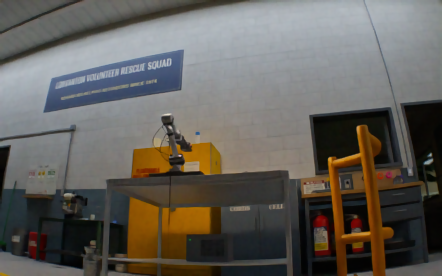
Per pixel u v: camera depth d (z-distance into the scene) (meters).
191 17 5.436
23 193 4.969
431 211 4.997
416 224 3.371
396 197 3.009
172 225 3.618
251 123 4.410
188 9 5.534
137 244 3.627
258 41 4.895
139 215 3.760
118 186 2.387
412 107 3.994
